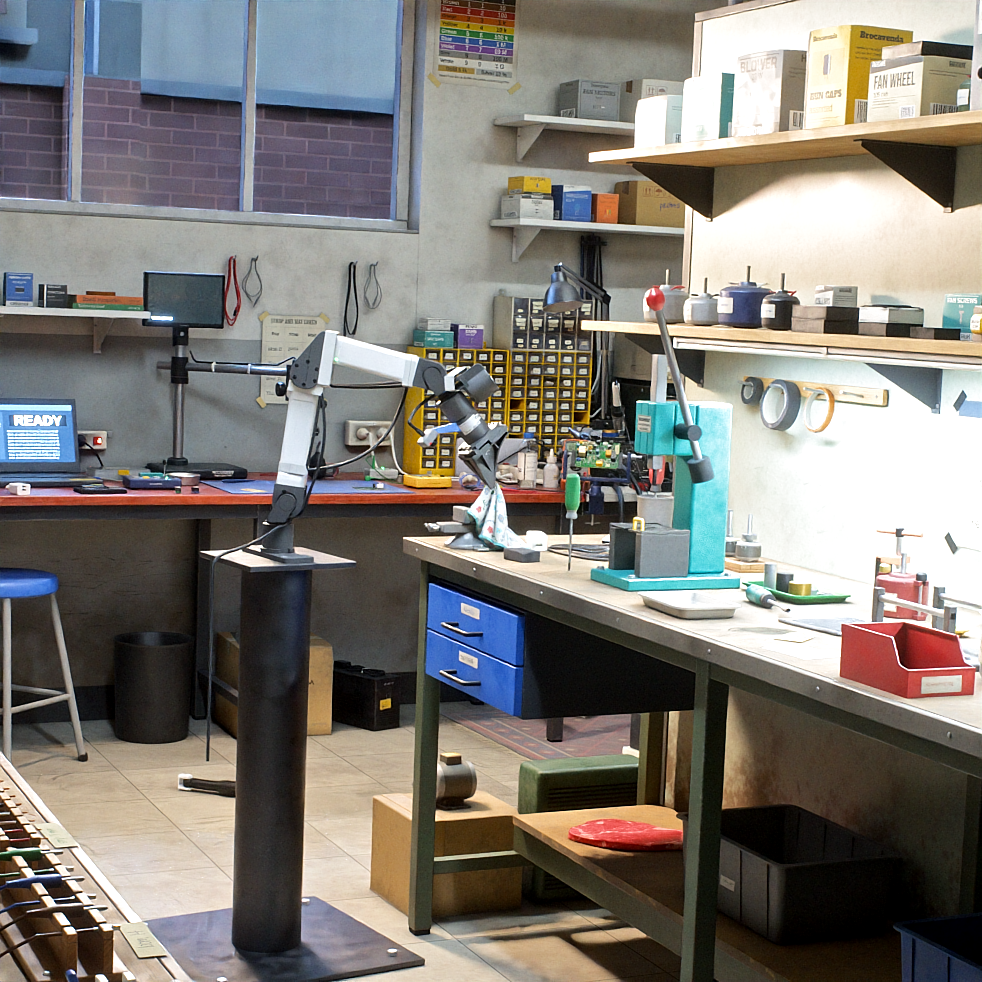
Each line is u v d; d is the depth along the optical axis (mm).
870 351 3369
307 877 4650
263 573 3990
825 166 3919
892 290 3720
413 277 6515
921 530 3643
